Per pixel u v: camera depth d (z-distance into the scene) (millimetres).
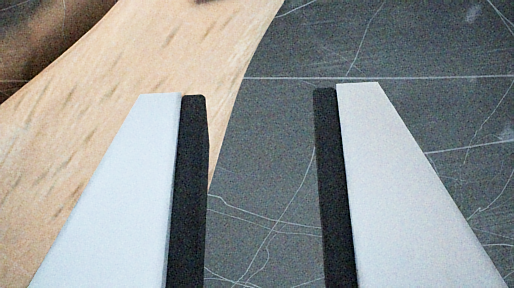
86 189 102
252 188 193
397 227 95
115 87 164
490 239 213
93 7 166
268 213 197
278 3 161
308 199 197
